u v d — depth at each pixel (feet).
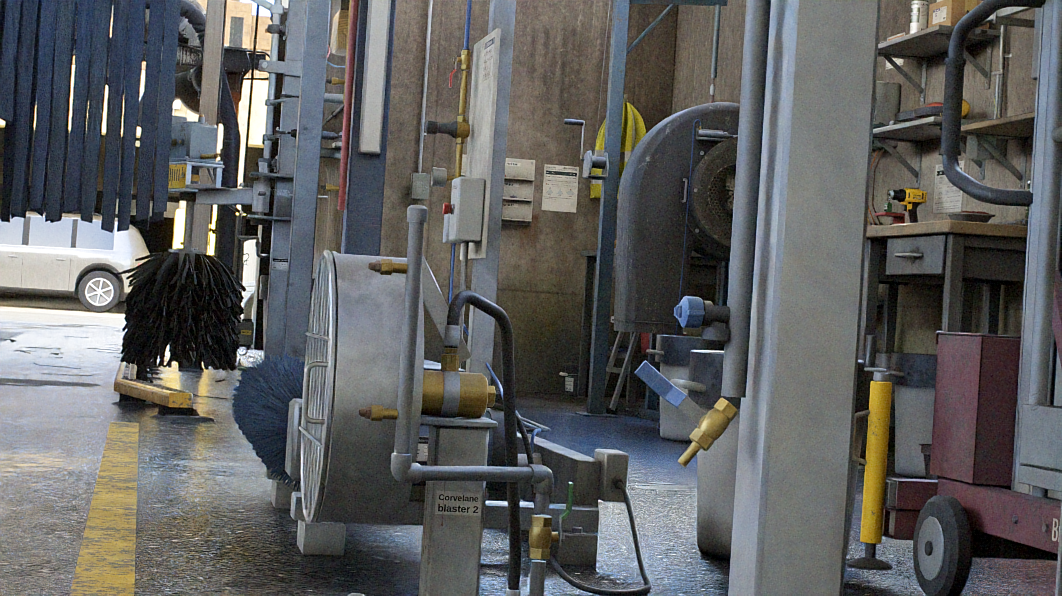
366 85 17.690
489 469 9.005
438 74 38.794
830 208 5.437
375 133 17.699
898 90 27.530
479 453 9.576
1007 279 21.212
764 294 5.497
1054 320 11.516
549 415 30.941
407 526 14.189
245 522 13.769
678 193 29.694
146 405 26.399
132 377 26.799
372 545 12.945
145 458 18.377
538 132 39.200
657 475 20.357
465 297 9.704
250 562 11.732
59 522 13.050
